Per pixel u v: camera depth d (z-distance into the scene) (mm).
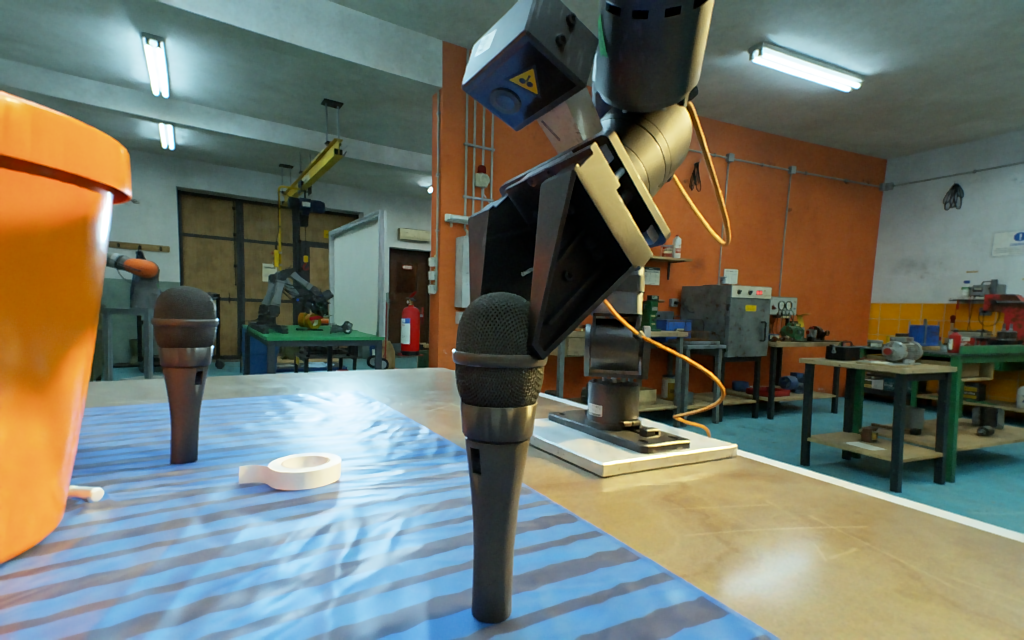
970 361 3702
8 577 356
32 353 356
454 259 4297
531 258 352
